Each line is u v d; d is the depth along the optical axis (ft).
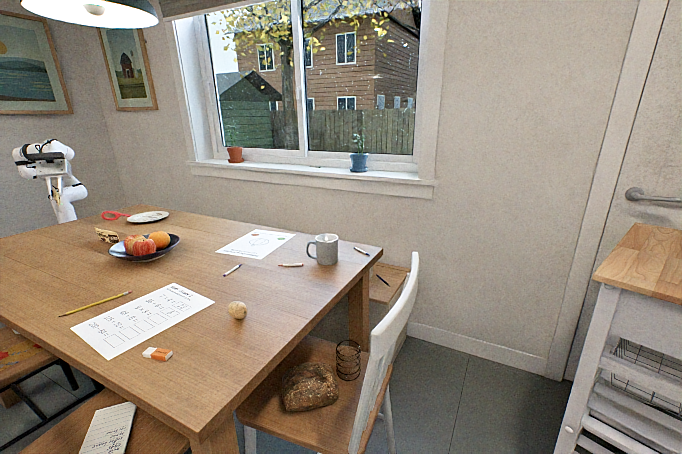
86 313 2.982
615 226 4.337
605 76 3.930
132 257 3.772
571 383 5.235
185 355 2.440
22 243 4.648
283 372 3.549
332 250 3.760
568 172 4.391
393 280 5.467
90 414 3.102
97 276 3.661
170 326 2.773
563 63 4.071
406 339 6.279
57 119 7.986
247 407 3.137
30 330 2.763
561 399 4.951
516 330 5.387
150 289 3.369
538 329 5.217
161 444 2.807
